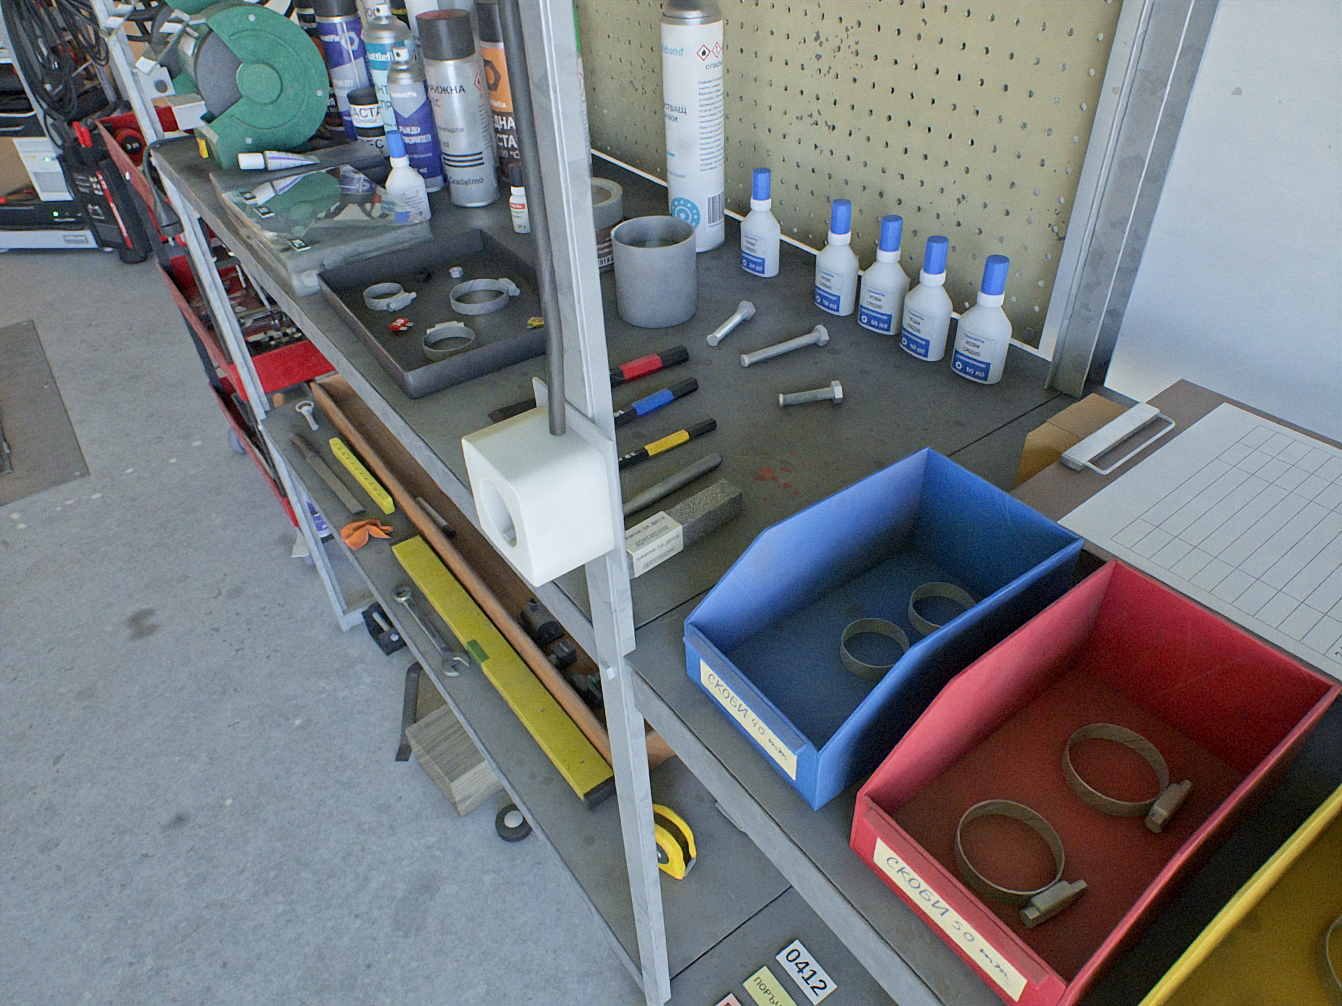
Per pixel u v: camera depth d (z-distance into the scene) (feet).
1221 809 1.257
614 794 3.636
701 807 3.575
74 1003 5.057
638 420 2.599
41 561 8.011
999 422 2.522
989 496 1.847
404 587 4.578
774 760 1.663
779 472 2.382
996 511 1.848
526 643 4.027
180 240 5.961
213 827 5.884
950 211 2.812
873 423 2.542
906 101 2.780
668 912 3.251
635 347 2.930
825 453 2.440
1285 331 2.411
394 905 5.427
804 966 3.079
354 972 5.129
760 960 3.108
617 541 1.609
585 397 1.498
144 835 5.858
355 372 2.895
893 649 1.880
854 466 2.390
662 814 3.302
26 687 6.877
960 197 2.764
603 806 3.595
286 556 7.936
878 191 3.018
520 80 1.196
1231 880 1.481
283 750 6.334
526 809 3.600
